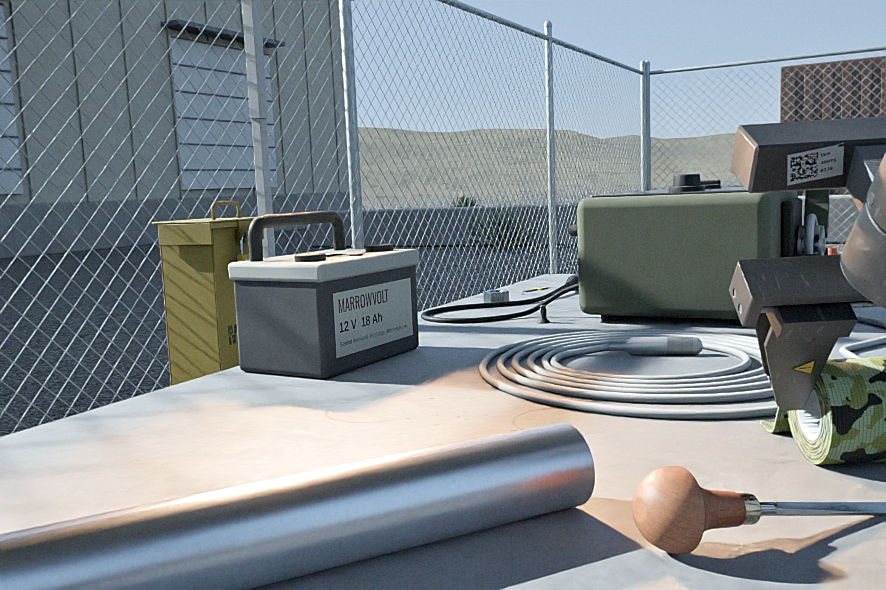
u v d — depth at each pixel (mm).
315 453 520
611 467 473
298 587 345
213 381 736
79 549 306
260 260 757
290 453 523
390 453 514
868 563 348
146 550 313
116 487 476
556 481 392
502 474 381
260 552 330
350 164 3518
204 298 1837
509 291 1273
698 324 921
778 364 442
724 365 717
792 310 412
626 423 557
